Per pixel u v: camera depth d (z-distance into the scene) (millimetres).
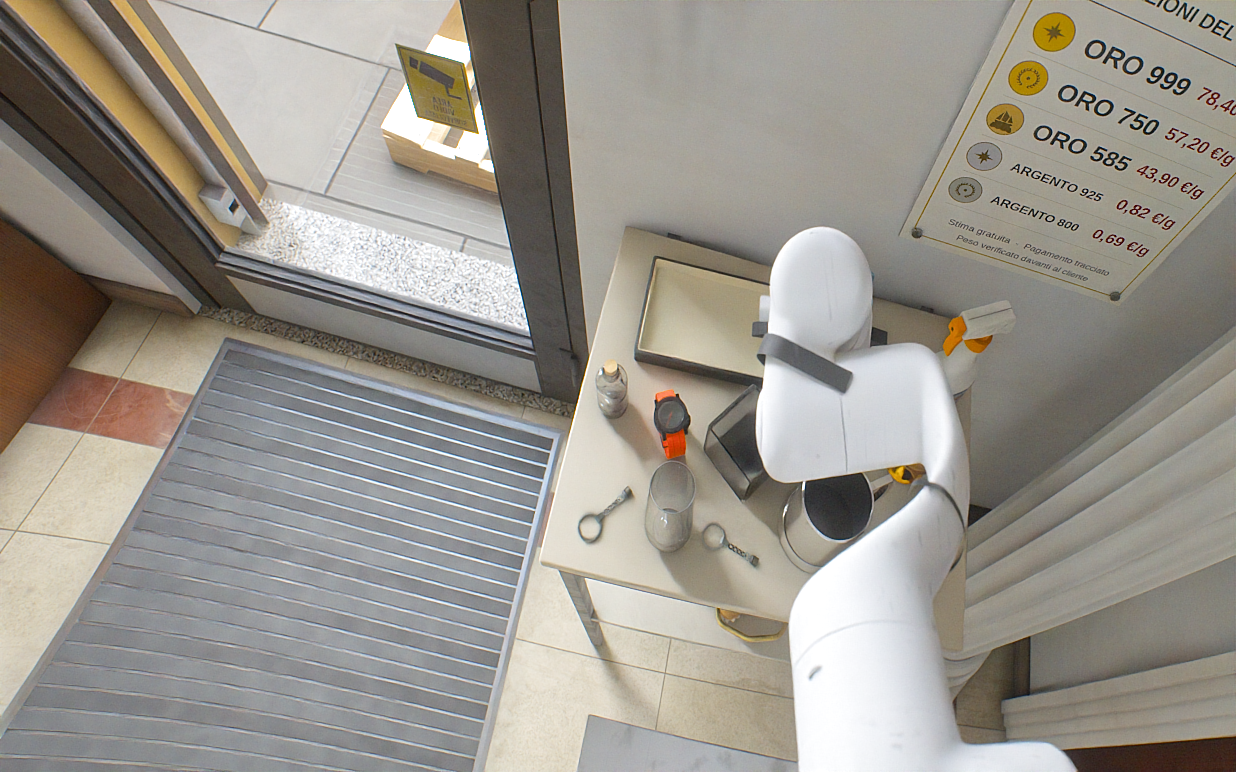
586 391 903
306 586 1367
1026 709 1563
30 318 1312
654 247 1012
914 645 358
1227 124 746
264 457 1435
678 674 1516
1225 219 886
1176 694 1112
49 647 1219
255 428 1451
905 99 805
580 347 1432
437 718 1343
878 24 731
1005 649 1737
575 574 914
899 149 868
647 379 933
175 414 1420
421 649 1385
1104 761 1477
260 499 1401
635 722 1452
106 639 1241
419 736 1321
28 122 1056
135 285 1431
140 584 1286
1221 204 866
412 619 1401
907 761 312
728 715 1510
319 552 1398
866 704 331
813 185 937
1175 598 1214
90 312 1425
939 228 948
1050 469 1134
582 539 830
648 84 830
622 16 755
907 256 1032
